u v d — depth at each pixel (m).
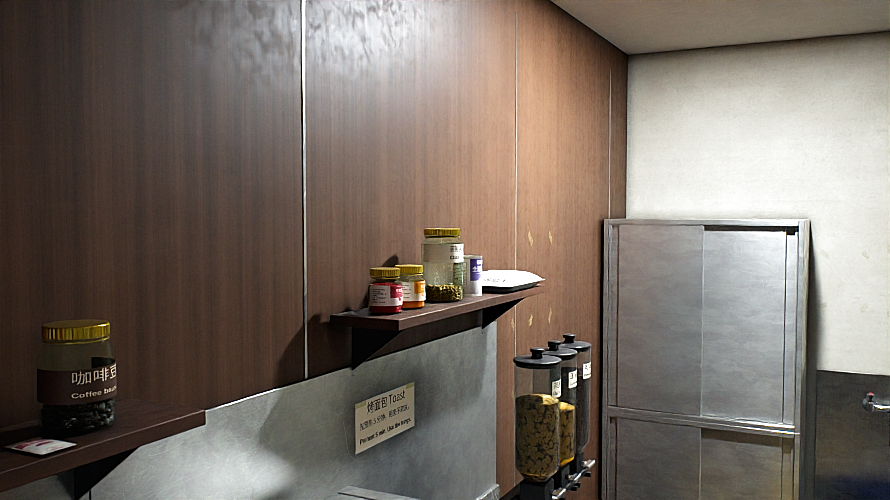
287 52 1.496
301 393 1.542
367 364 1.752
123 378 1.173
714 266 3.191
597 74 3.305
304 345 1.561
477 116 2.258
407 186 1.911
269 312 1.465
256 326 1.434
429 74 1.998
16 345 1.021
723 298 3.180
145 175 1.201
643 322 3.308
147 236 1.207
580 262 3.151
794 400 3.075
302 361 1.557
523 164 2.582
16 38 1.012
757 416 3.140
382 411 1.809
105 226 1.139
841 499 3.393
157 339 1.229
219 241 1.345
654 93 3.689
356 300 1.723
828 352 3.398
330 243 1.633
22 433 0.968
